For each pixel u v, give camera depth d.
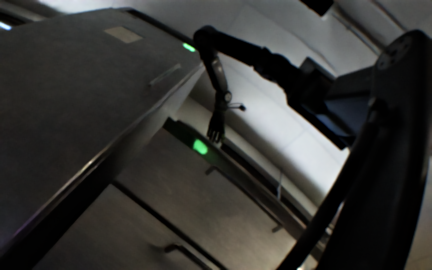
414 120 0.137
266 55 0.676
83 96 0.717
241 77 1.962
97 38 0.972
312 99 0.525
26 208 0.492
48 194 0.521
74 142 0.612
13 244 0.487
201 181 0.670
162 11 1.967
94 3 2.277
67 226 0.958
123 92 0.781
